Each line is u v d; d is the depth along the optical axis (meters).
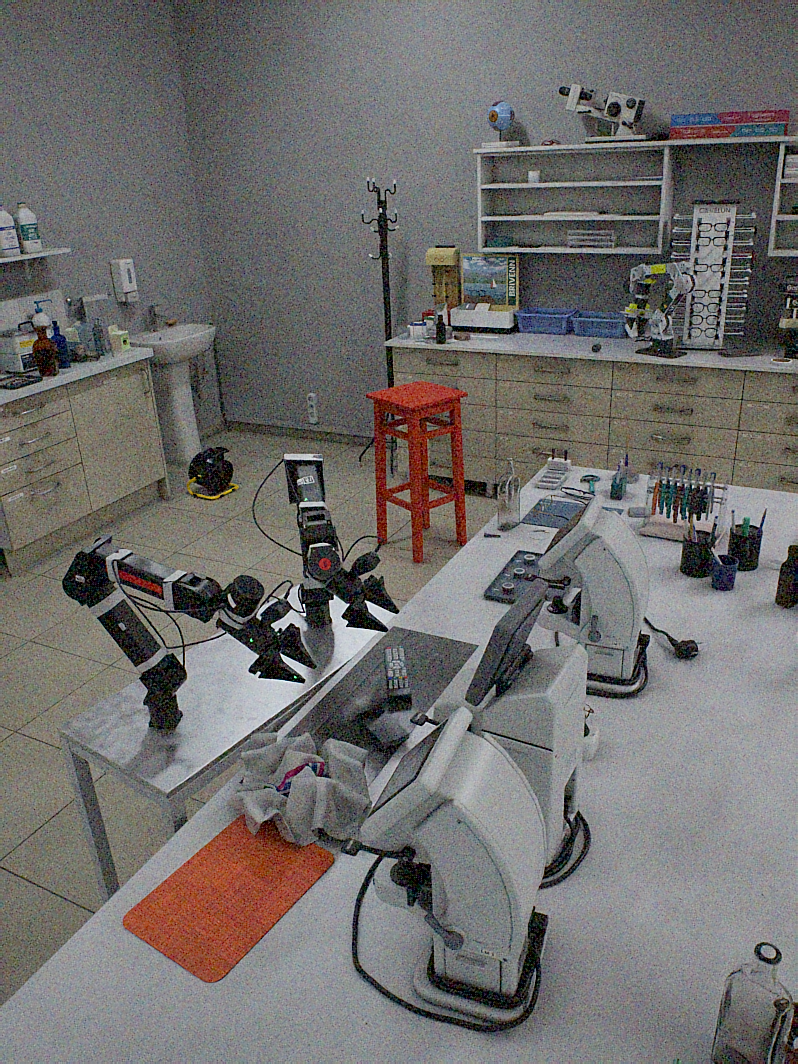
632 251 4.205
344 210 5.055
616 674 1.708
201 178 5.428
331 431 5.696
